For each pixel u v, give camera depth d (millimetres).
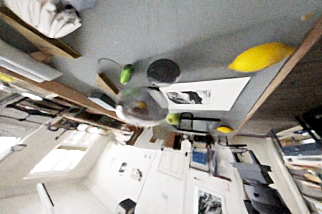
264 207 252
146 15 135
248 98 257
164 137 852
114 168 4003
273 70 171
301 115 1437
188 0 113
